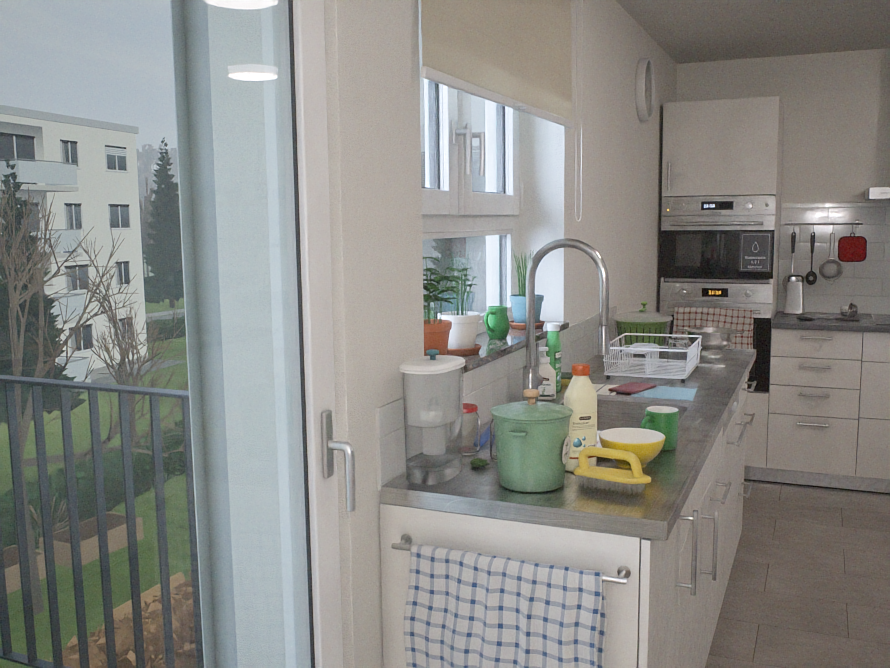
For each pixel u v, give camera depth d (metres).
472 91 2.189
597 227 3.562
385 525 1.862
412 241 1.968
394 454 1.910
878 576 3.543
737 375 3.100
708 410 2.544
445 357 1.923
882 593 3.382
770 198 4.578
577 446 1.930
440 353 2.201
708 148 4.672
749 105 4.562
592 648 1.646
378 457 1.848
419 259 2.006
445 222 2.558
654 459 2.036
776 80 5.041
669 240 4.816
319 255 1.617
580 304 3.360
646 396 2.776
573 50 3.127
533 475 1.789
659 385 2.965
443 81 2.023
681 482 1.856
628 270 4.165
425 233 2.443
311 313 1.600
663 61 4.816
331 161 1.669
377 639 1.888
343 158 1.672
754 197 4.610
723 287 4.731
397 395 1.930
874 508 4.371
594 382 3.035
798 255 5.104
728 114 4.610
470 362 2.268
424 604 1.791
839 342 4.530
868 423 4.522
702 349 3.562
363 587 1.819
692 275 4.789
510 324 2.945
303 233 1.578
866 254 4.902
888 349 4.440
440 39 2.018
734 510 3.401
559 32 2.903
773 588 3.448
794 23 4.161
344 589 1.781
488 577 1.713
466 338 2.373
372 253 1.796
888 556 3.750
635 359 3.377
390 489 1.846
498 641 1.720
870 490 4.623
